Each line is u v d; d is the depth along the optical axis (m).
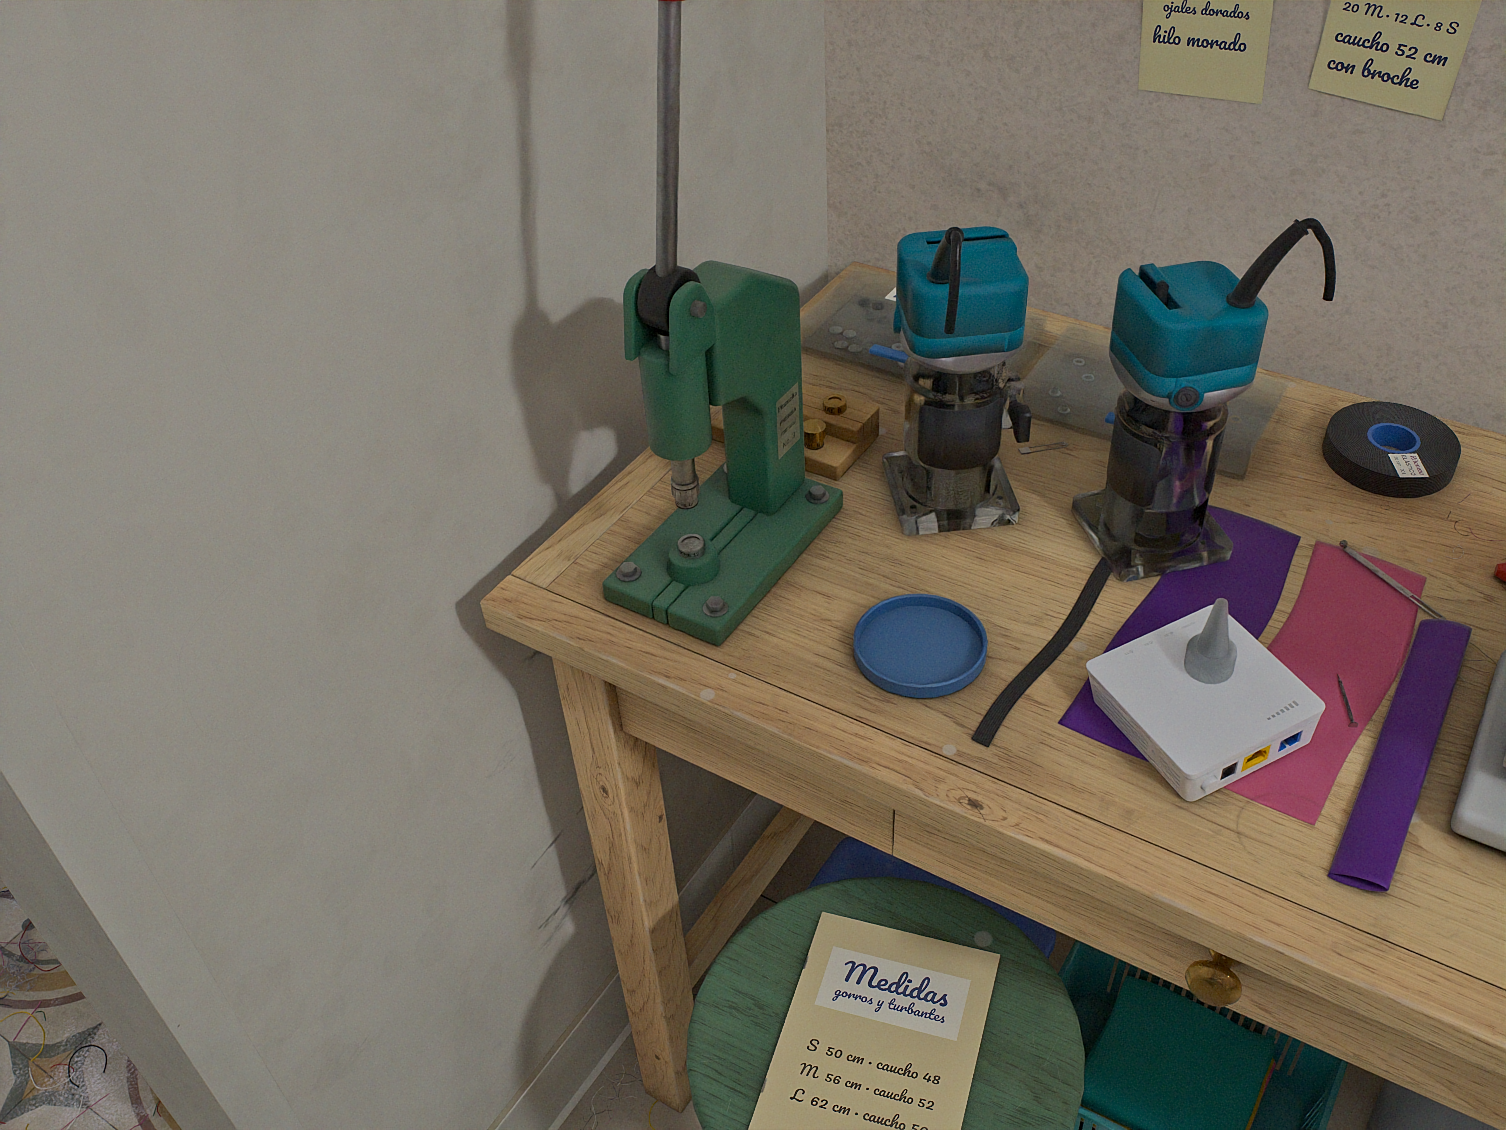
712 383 0.873
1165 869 0.776
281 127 0.742
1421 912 0.745
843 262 1.357
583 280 1.028
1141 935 0.854
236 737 0.869
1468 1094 0.776
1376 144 1.010
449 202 0.876
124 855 0.813
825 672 0.909
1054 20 1.090
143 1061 1.047
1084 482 1.046
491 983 1.260
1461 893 0.752
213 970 0.921
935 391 0.949
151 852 0.836
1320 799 0.807
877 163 1.265
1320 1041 0.821
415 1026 1.169
